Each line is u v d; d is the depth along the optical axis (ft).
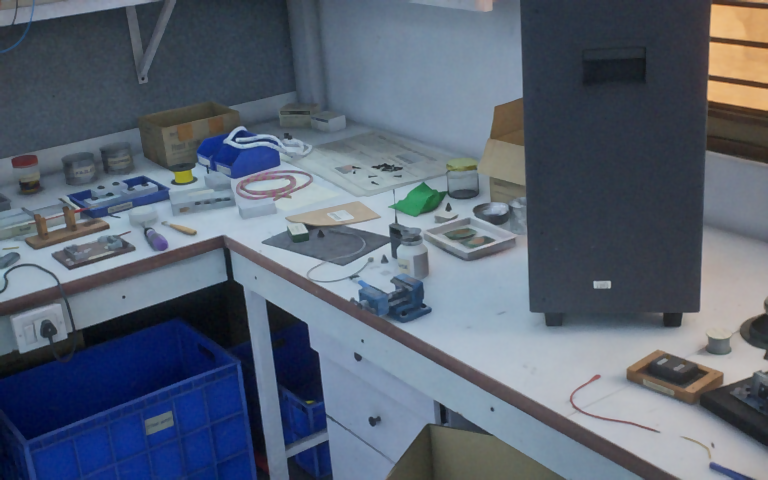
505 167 8.474
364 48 11.177
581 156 6.107
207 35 11.377
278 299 8.268
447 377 6.573
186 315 12.118
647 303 6.389
